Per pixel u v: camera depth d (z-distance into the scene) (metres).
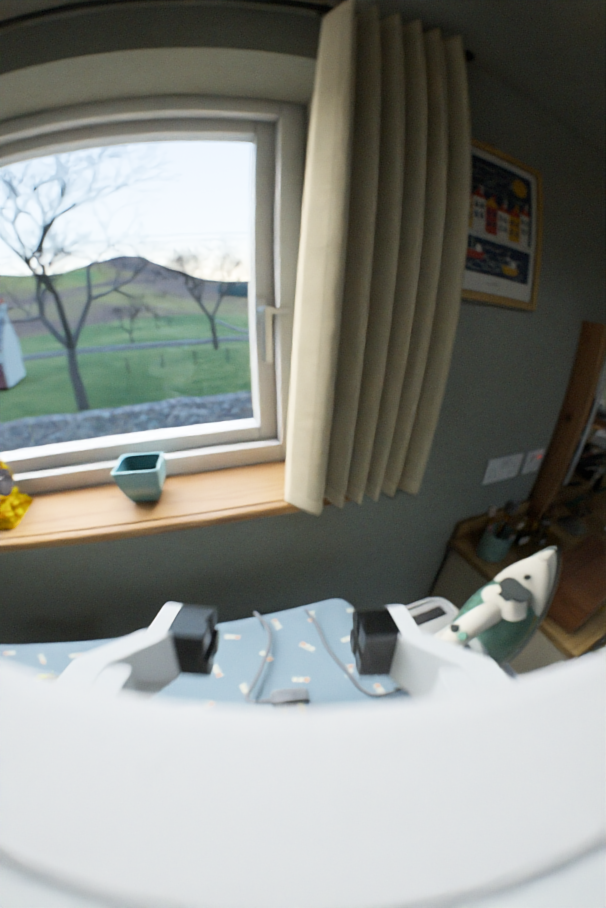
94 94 0.231
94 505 0.598
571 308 0.649
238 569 0.702
